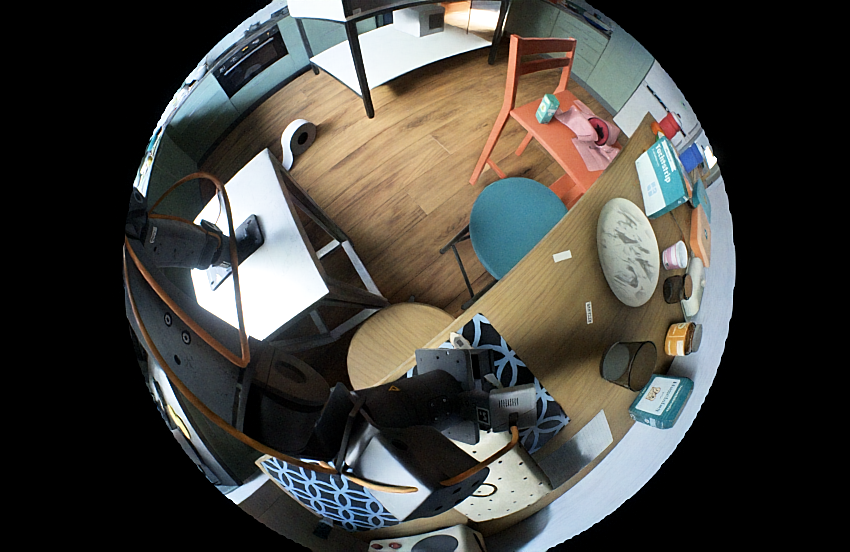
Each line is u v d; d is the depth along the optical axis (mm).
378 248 1303
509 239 651
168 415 250
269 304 406
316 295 412
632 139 424
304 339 825
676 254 315
